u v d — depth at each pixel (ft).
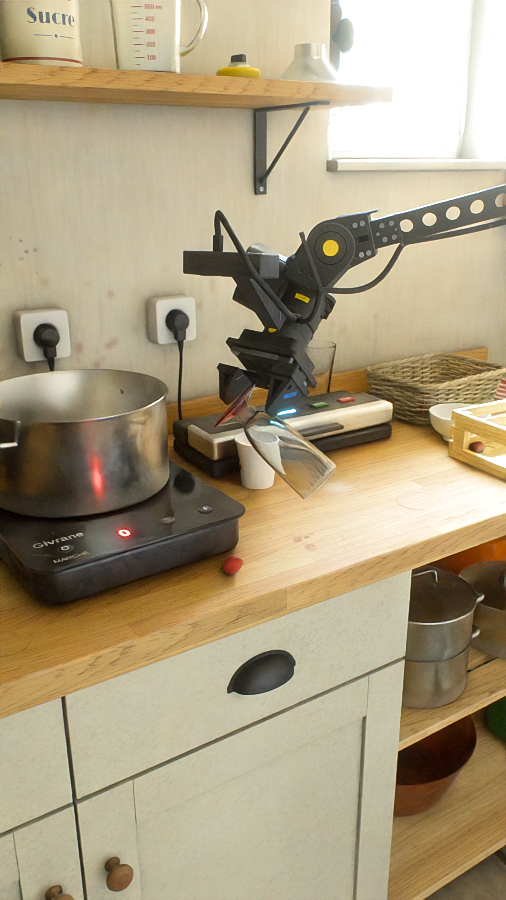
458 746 5.444
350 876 4.046
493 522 3.637
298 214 4.878
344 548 3.336
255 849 3.558
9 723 2.613
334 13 4.856
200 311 4.702
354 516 3.641
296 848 3.724
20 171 3.906
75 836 2.917
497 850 5.312
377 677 3.632
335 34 4.874
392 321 5.579
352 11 5.075
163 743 3.020
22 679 2.502
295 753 3.512
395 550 3.321
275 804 3.541
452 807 5.194
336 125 5.245
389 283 5.457
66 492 3.117
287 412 4.396
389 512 3.681
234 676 3.113
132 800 3.020
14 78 3.100
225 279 4.731
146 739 2.967
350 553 3.292
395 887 4.620
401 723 4.214
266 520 3.607
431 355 5.513
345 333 5.373
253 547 3.351
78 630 2.756
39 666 2.558
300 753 3.531
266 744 3.349
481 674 4.616
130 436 3.164
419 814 5.139
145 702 2.910
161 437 3.364
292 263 2.940
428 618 4.128
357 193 5.078
